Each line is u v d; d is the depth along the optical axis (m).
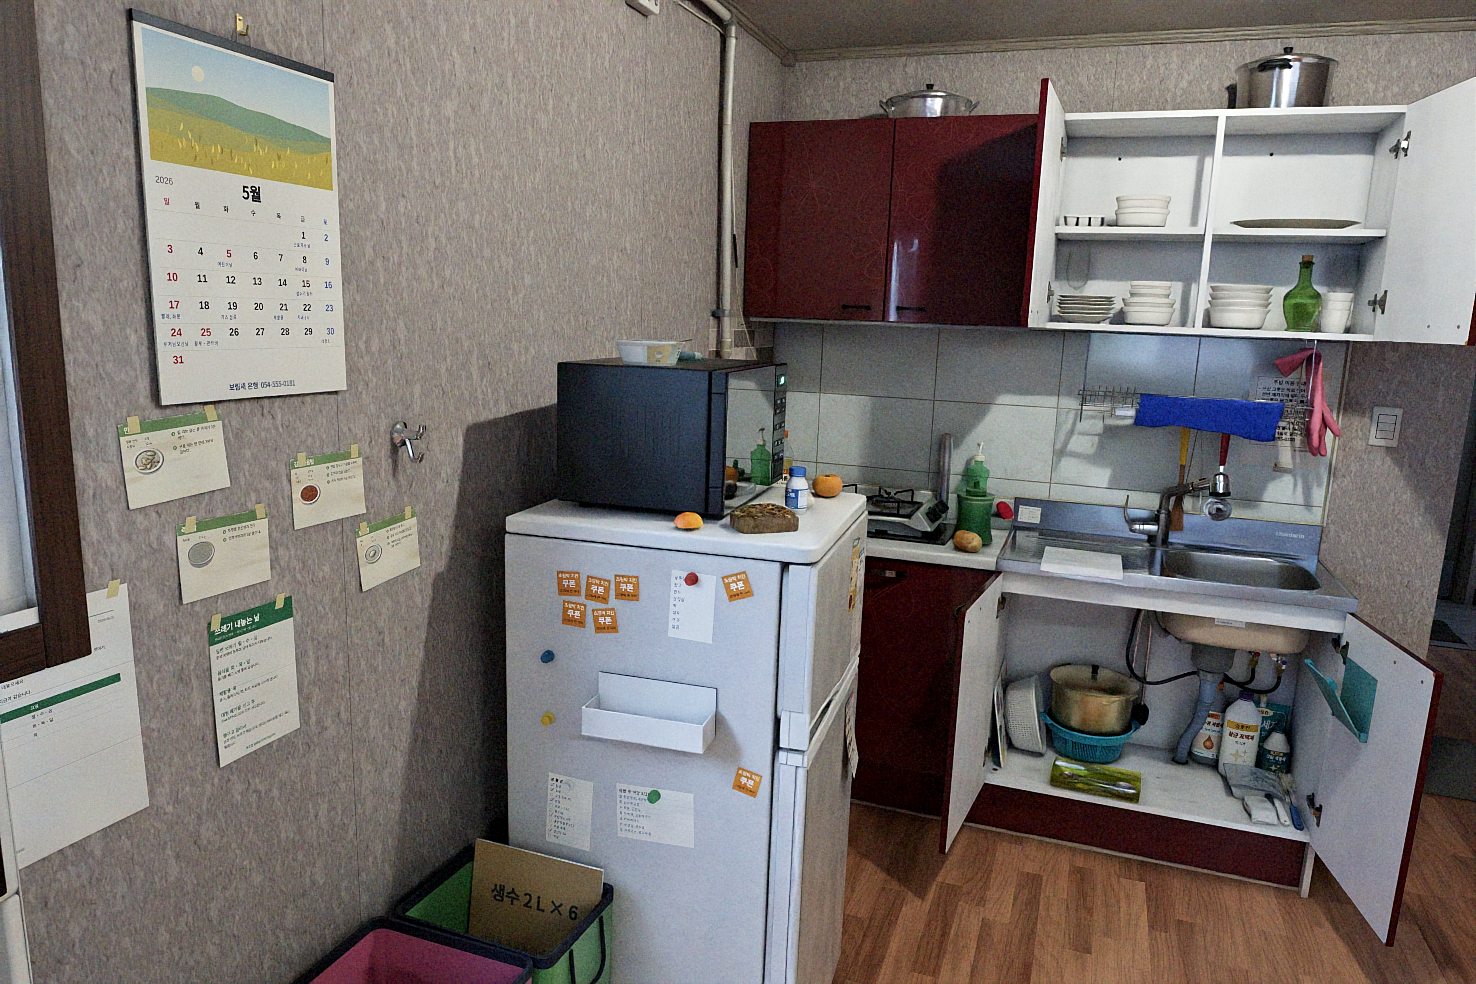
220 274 1.264
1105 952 2.399
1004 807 2.946
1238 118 2.615
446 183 1.688
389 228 1.566
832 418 3.417
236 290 1.290
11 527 1.068
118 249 1.138
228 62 1.245
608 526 1.686
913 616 2.888
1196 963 2.366
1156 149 2.917
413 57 1.578
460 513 1.820
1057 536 3.099
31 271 1.040
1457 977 2.338
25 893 1.105
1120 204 2.784
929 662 2.894
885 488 3.375
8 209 1.011
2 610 1.067
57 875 1.140
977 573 2.801
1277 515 2.984
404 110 1.571
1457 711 4.035
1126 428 3.093
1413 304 2.355
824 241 2.995
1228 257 2.898
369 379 1.557
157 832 1.265
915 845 2.864
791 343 3.424
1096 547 2.974
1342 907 2.617
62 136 1.063
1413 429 2.823
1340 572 2.950
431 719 1.797
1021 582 2.782
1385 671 2.277
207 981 1.364
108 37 1.100
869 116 3.205
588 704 1.693
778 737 1.707
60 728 1.126
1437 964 2.386
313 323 1.422
